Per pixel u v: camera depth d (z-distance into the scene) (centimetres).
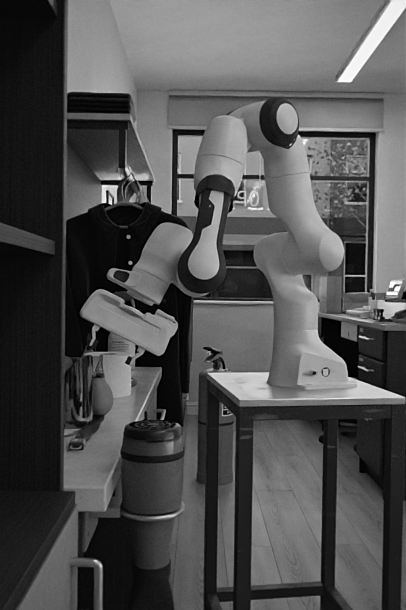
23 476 78.1
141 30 396.4
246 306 519.7
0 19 76.8
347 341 464.3
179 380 214.7
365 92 512.8
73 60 257.2
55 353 77.7
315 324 151.7
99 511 80.2
